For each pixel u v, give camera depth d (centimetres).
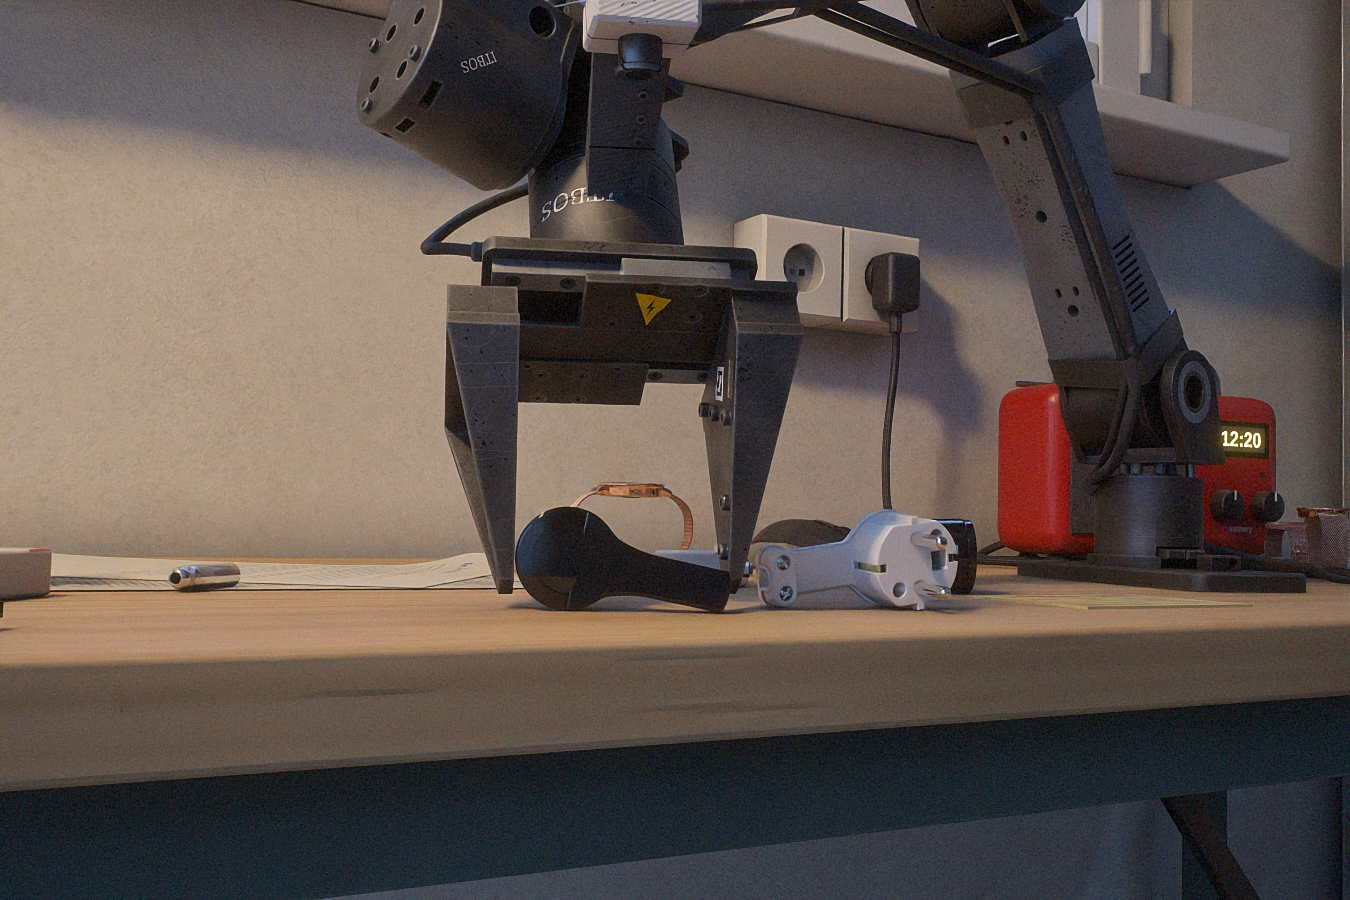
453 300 45.2
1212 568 73.8
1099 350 76.4
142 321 85.9
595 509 101.5
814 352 112.1
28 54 83.1
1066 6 69.7
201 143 88.1
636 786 38.9
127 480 85.1
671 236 50.2
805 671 38.4
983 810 45.5
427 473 95.0
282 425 90.0
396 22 50.0
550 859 37.5
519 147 49.6
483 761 36.6
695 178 106.9
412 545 94.3
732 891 106.3
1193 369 77.0
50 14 83.8
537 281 47.1
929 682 40.7
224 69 88.9
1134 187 132.1
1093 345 76.5
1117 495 78.8
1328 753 54.8
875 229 115.8
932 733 44.5
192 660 30.1
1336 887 144.0
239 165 89.2
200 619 38.4
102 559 76.4
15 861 30.9
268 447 89.5
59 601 44.0
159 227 86.6
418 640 33.7
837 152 114.0
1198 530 78.3
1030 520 108.9
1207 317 136.8
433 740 32.8
